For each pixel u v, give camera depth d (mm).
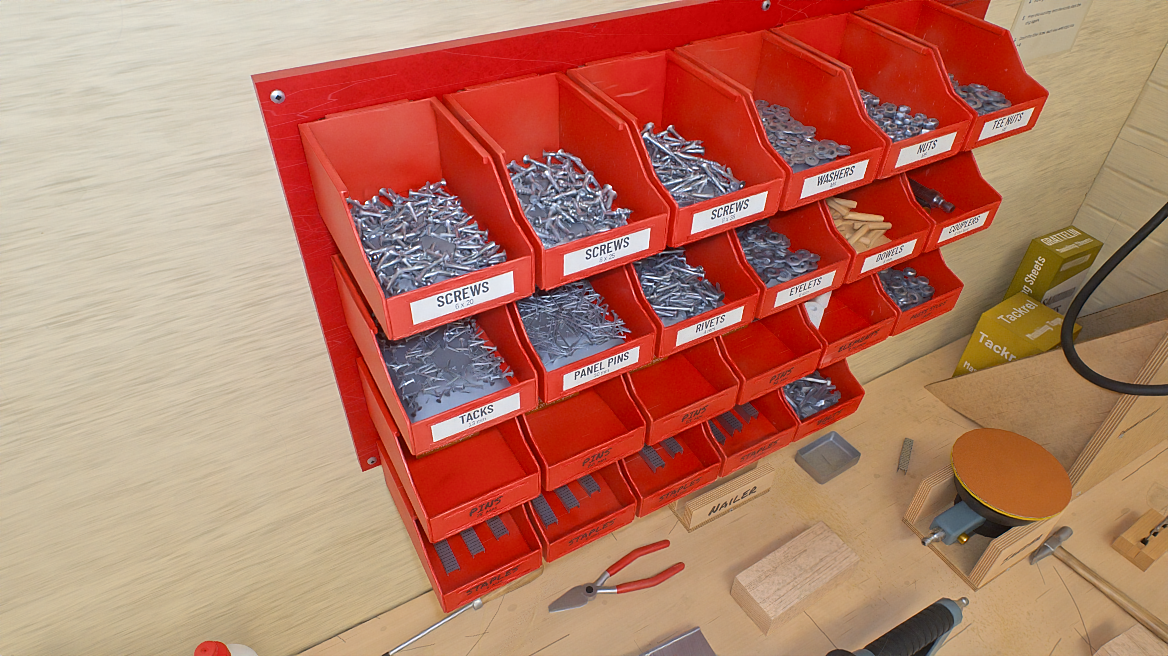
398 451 616
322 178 507
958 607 879
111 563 703
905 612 988
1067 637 968
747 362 795
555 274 513
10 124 464
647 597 995
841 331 837
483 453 693
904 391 1297
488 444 701
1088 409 1052
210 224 564
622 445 683
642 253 544
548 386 580
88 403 598
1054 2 943
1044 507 946
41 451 601
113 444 631
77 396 590
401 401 585
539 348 616
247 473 724
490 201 529
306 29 518
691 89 643
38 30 444
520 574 728
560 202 576
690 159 622
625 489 773
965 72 768
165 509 699
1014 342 1197
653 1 647
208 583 784
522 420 660
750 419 892
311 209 581
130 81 483
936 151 663
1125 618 990
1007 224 1241
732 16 680
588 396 751
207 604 801
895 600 1001
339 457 774
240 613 837
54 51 454
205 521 732
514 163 611
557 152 621
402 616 966
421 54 554
